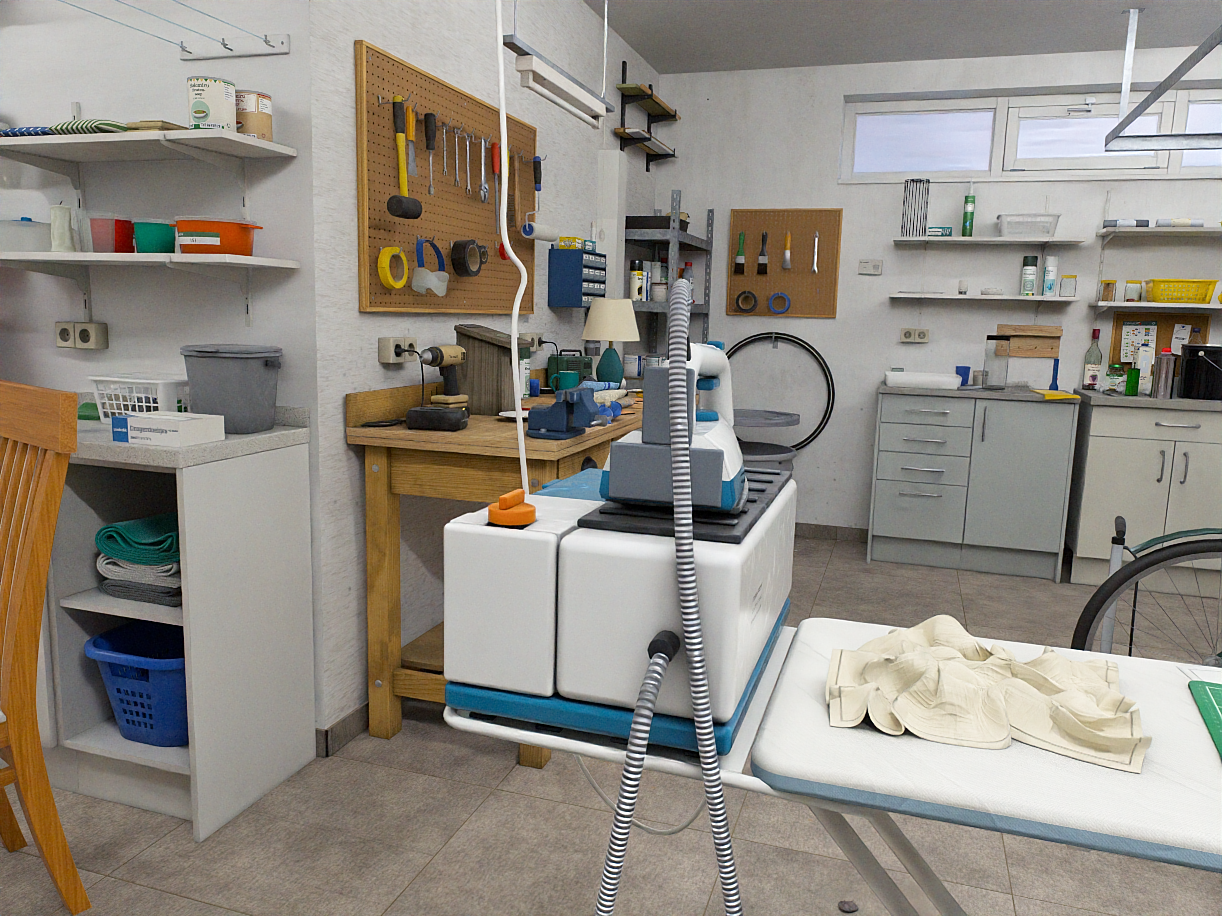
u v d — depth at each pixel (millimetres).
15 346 2617
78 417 2352
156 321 2448
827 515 5054
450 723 808
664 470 769
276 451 2219
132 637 2300
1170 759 740
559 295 3704
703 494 762
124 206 2428
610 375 3502
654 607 730
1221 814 659
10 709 1678
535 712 777
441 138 2771
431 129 2607
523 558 760
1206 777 712
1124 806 666
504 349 2759
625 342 4778
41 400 1715
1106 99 4521
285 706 2326
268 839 2090
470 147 2951
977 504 4393
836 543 4986
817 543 4973
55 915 1813
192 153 2124
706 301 5061
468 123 2927
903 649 874
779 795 723
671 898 1921
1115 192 4408
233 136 2021
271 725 2279
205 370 2158
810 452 5035
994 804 670
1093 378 4462
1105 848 649
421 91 2643
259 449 2160
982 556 4481
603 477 790
